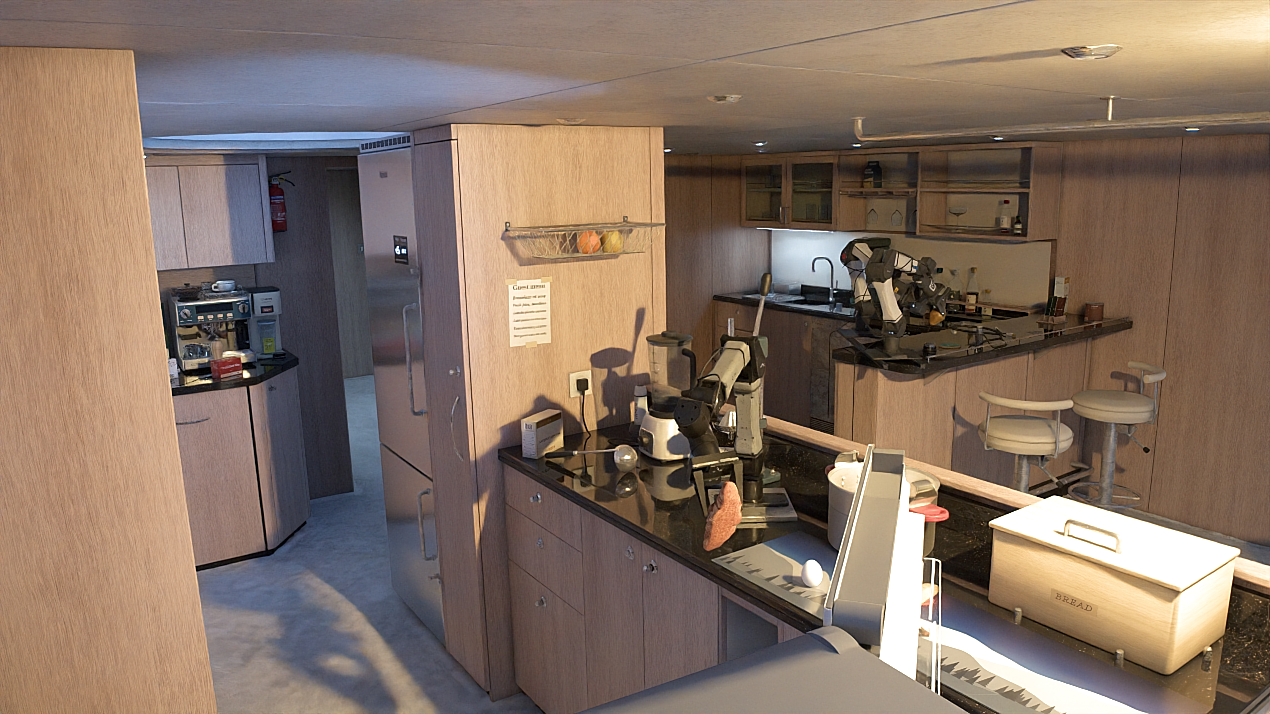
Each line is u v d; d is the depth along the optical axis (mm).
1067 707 1354
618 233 2682
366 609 3626
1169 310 4226
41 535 1103
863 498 1102
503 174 2679
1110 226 4421
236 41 1063
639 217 2983
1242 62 1400
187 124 2273
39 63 1027
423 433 3102
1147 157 4218
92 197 1082
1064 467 4622
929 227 5162
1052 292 4730
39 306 1066
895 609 891
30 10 827
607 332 2980
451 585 3066
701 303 6293
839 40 1183
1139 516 4408
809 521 2154
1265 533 3969
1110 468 3936
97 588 1150
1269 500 3940
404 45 1145
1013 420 3538
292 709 2922
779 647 753
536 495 2635
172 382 3893
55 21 890
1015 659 1499
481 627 2878
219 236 4108
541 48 1210
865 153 5341
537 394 2864
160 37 1011
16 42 989
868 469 1174
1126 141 4293
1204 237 4045
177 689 1228
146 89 1496
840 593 849
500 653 2932
